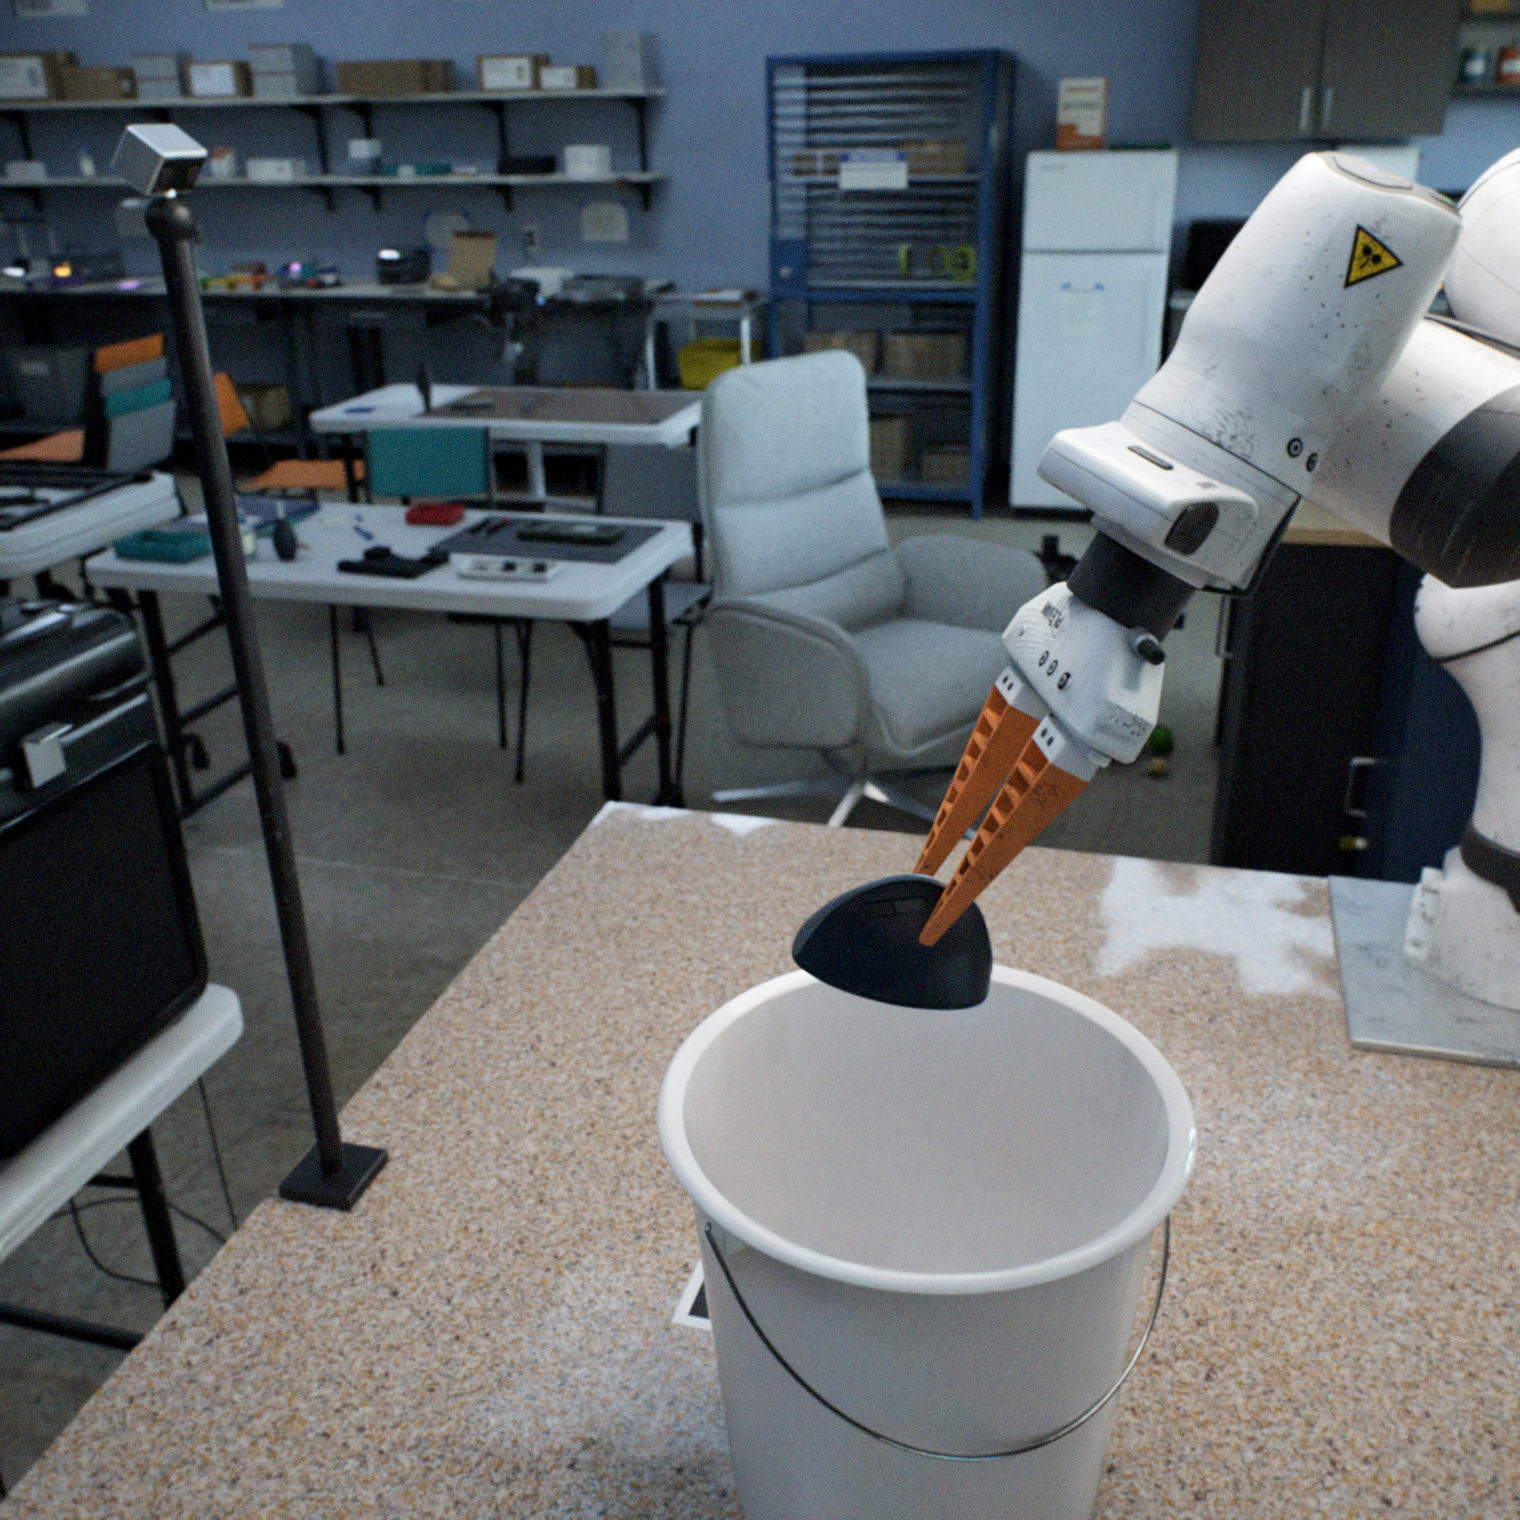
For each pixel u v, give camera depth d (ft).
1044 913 4.811
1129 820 11.811
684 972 4.527
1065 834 11.608
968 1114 3.008
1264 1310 3.220
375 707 14.426
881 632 11.852
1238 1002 4.315
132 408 15.060
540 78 20.903
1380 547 8.102
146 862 5.388
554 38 21.417
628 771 12.896
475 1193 3.620
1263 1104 3.876
